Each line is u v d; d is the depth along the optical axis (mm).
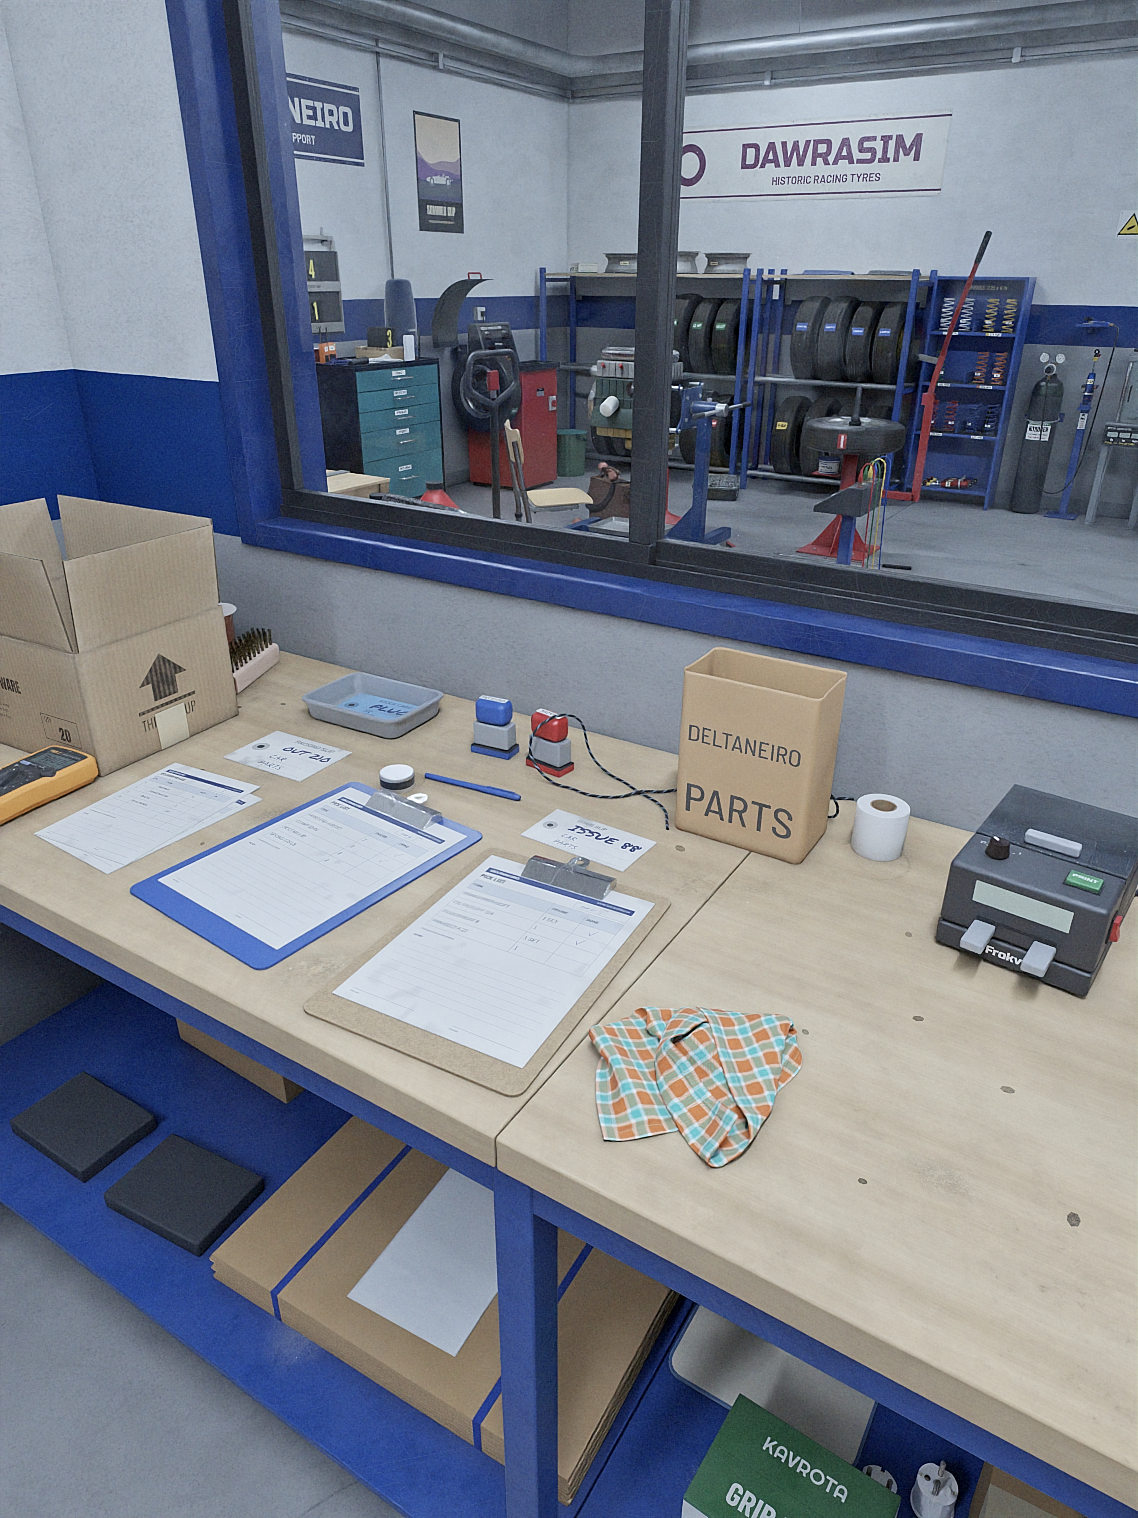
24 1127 1661
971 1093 799
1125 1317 628
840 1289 644
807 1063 828
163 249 1526
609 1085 800
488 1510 1179
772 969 940
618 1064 800
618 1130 759
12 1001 1941
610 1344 1305
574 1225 779
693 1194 709
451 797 1244
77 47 1467
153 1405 1450
